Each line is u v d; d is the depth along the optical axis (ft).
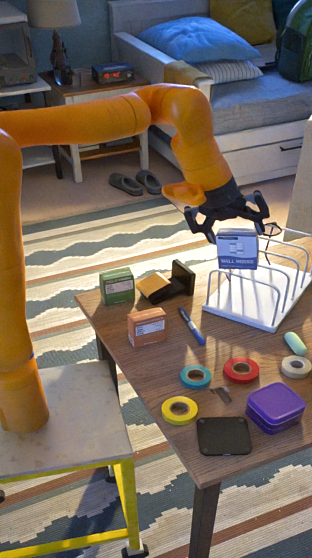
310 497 5.710
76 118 2.651
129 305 4.562
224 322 4.396
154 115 2.971
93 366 4.405
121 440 3.865
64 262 8.878
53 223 9.772
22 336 3.196
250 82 10.223
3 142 2.364
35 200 10.422
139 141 11.187
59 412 4.056
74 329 7.675
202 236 9.424
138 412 6.564
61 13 9.272
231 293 4.586
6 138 2.374
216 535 5.406
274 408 3.500
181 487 5.807
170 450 6.157
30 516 5.569
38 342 7.481
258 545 5.327
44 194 10.594
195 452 3.473
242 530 5.443
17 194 2.587
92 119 2.662
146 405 3.785
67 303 8.101
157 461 6.051
